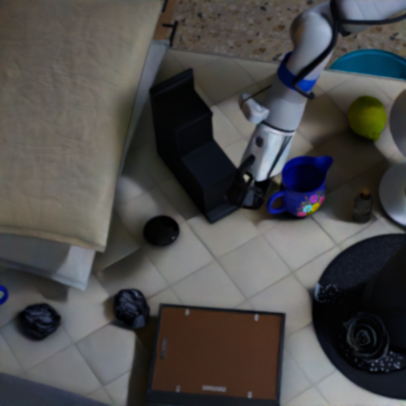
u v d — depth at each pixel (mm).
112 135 2157
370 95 2490
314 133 2432
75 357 2134
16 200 2070
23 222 2080
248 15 3423
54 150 2111
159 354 2080
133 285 2224
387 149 2402
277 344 2085
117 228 2303
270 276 2227
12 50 2257
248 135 2434
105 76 2220
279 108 1881
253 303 2193
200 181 2225
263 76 2531
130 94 2241
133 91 2257
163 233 2268
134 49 2285
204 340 2094
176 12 3439
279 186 2263
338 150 2404
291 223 2299
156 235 2267
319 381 2091
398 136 2084
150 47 2482
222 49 3344
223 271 2237
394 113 2099
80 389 2095
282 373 2103
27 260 2186
